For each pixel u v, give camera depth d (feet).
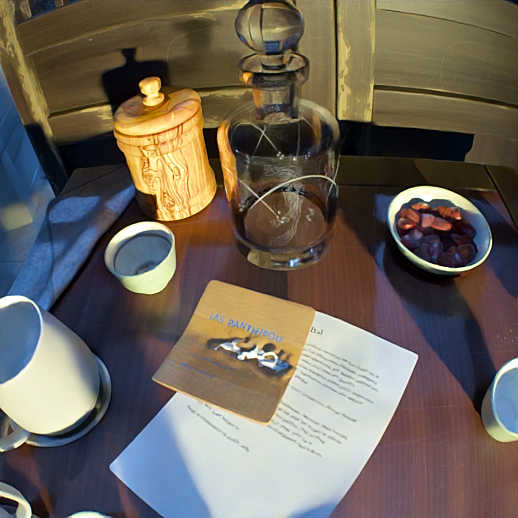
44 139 1.854
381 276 1.102
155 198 1.278
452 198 1.163
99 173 1.587
